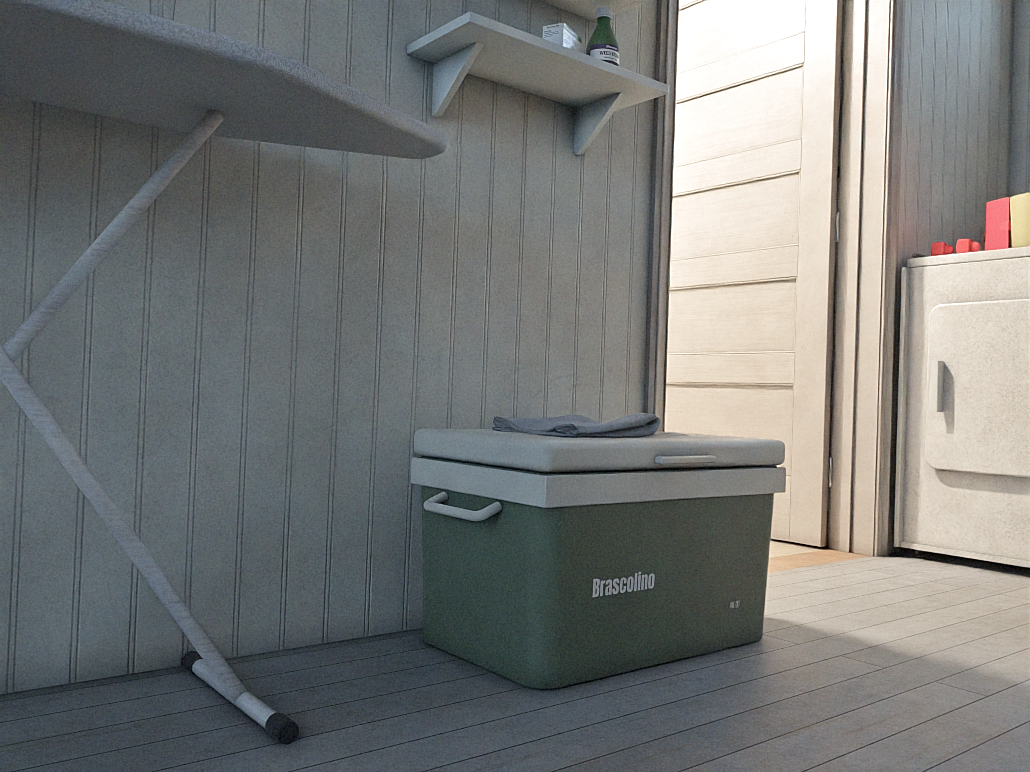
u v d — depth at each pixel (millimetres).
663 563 1481
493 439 1412
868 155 2749
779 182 2956
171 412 1383
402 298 1643
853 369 2748
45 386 1272
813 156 2850
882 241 2702
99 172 1315
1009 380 2457
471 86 1736
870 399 2712
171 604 1149
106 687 1284
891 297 2711
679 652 1517
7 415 1243
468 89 1732
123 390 1339
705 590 1553
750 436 3005
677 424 3251
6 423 1242
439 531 1530
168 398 1380
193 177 1401
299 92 1155
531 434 1493
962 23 3013
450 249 1709
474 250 1745
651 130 2058
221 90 1159
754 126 3042
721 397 3104
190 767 1025
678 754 1116
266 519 1482
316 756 1069
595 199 1948
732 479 1581
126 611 1344
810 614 1900
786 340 2912
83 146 1301
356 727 1166
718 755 1117
